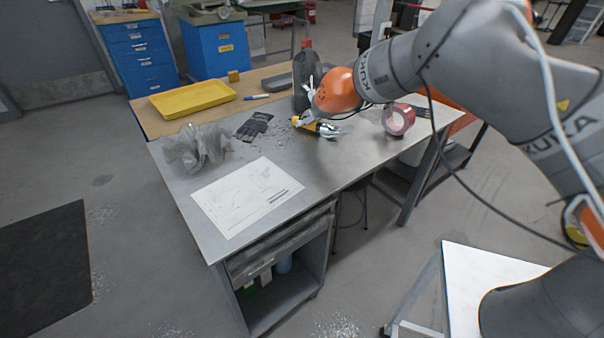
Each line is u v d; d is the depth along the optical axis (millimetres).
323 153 946
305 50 1043
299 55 1113
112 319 1297
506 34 354
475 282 652
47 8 2531
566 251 1611
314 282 1308
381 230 1716
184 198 774
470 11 366
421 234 1695
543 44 4995
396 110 980
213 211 737
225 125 1084
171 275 1471
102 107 2941
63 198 1901
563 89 332
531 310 482
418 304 1365
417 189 1496
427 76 416
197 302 1362
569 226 1664
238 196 782
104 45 2857
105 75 3086
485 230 1724
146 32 2599
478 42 353
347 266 1522
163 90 2982
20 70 2640
